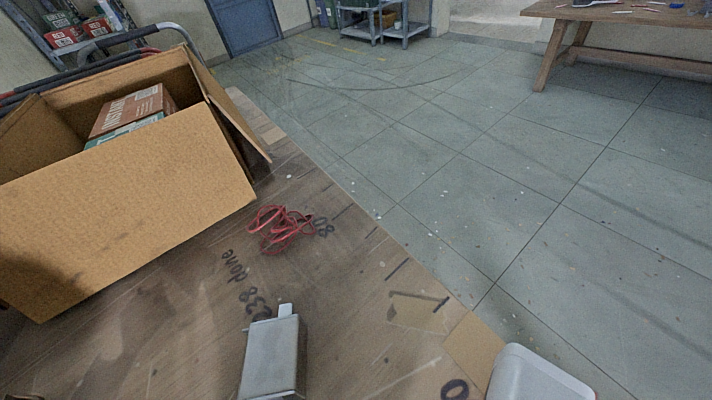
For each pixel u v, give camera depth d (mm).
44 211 244
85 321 268
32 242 244
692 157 1227
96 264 273
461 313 213
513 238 1093
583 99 1695
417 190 1379
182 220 303
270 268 275
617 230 1041
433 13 2912
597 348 792
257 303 250
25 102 412
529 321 872
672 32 1620
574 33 2005
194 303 261
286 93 2620
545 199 1202
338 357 206
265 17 3969
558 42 1610
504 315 897
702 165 1187
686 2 1304
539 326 857
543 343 824
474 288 977
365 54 3037
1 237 234
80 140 497
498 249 1070
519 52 2363
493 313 907
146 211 283
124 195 271
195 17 3423
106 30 1597
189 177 297
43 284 256
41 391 226
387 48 3058
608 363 764
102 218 266
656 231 1011
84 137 511
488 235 1123
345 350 208
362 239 281
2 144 331
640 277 908
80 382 226
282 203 343
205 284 275
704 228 988
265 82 2952
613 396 714
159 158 278
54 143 421
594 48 1689
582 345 803
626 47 1814
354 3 3126
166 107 456
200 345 231
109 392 216
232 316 245
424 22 3066
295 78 2878
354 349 208
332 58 3146
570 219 1110
